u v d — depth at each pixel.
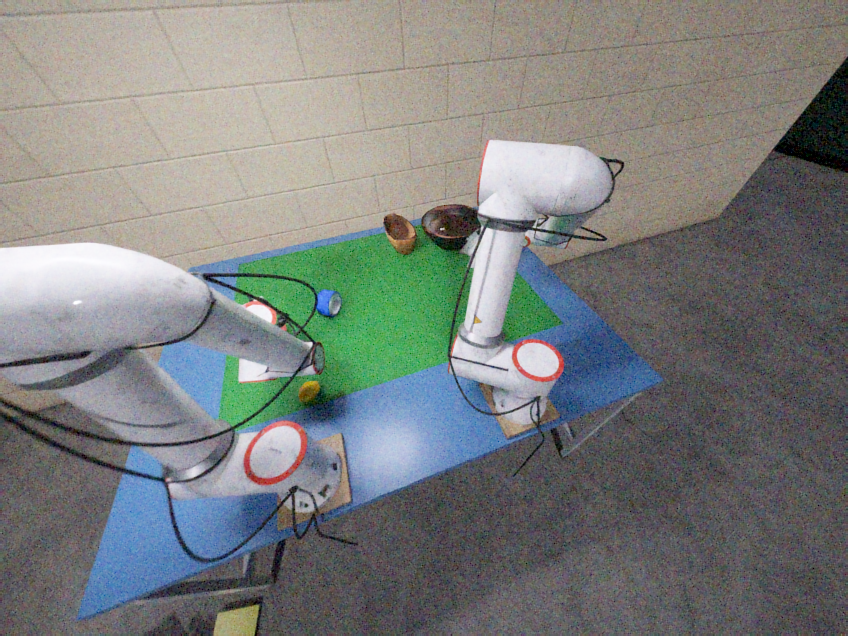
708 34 1.557
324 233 1.595
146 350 1.725
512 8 1.189
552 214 0.530
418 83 1.258
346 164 1.387
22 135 0.974
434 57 1.214
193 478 0.495
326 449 0.695
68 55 0.893
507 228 0.536
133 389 0.384
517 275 1.202
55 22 0.845
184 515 0.673
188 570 0.607
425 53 1.194
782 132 2.357
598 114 1.665
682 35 1.512
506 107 1.459
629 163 2.015
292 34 1.026
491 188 0.513
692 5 1.425
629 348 0.945
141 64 0.955
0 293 0.253
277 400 0.859
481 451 0.747
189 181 1.221
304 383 0.843
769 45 1.737
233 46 0.998
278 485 0.521
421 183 1.587
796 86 2.051
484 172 0.502
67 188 1.105
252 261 1.323
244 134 1.175
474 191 1.739
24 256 0.267
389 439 0.774
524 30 1.257
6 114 0.931
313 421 0.813
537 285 1.159
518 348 0.684
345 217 1.572
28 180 1.053
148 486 0.716
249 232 1.453
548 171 0.474
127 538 0.647
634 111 1.734
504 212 0.520
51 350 0.289
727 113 2.004
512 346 0.698
